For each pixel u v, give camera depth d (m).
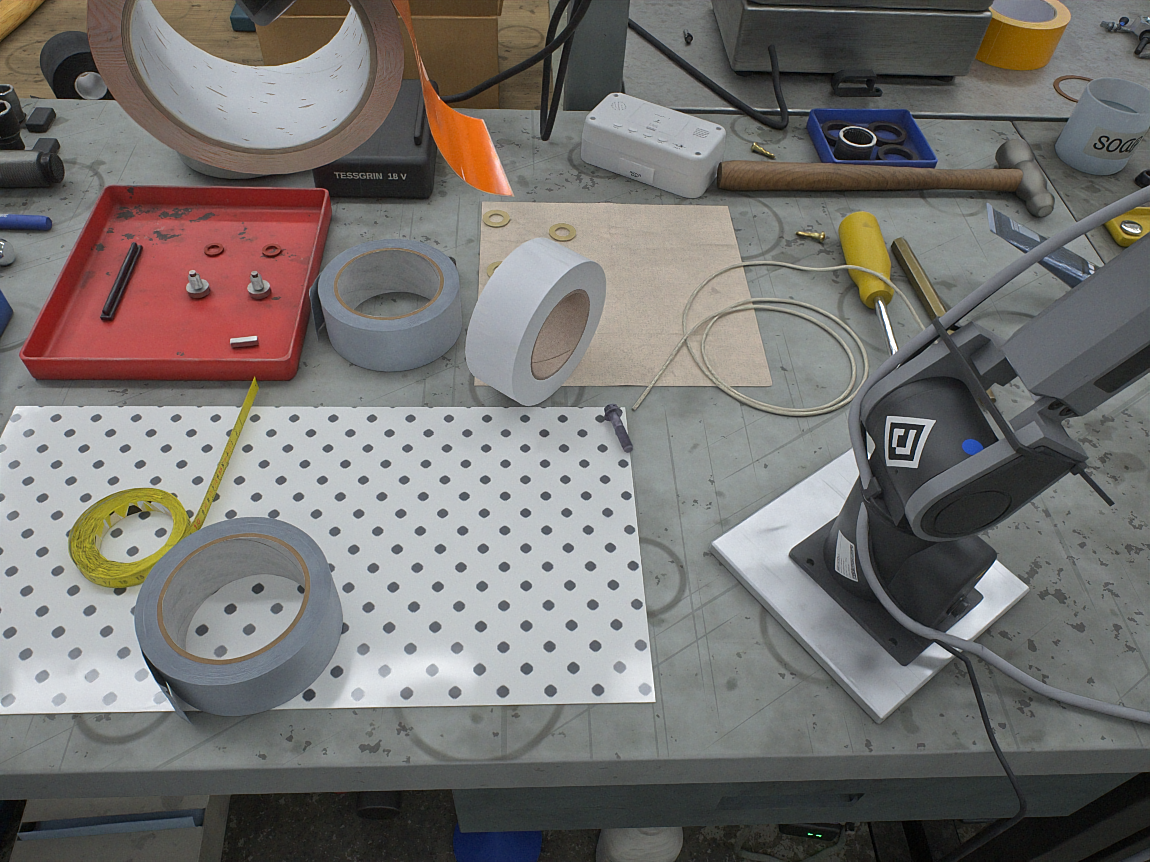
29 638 0.530
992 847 0.898
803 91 0.991
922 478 0.455
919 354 0.481
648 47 1.039
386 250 0.710
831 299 0.765
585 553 0.587
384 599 0.558
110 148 0.857
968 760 0.526
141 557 0.569
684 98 0.969
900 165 0.873
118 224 0.780
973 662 0.551
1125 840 0.807
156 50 0.314
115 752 0.491
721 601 0.570
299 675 0.502
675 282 0.768
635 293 0.756
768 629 0.559
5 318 0.693
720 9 1.041
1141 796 0.683
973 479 0.436
